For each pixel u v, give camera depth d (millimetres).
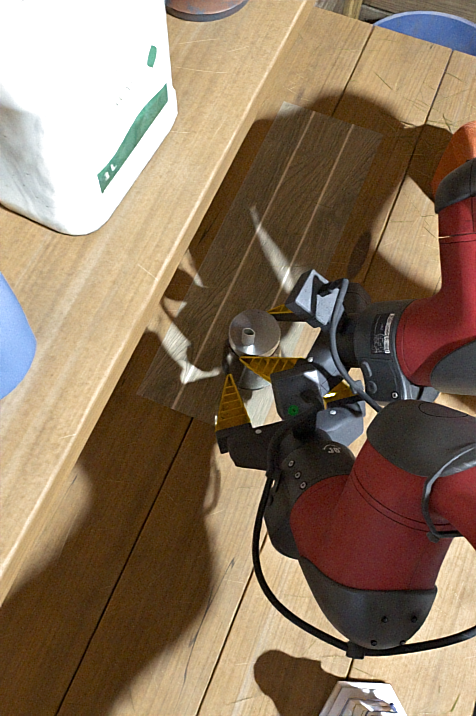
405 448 432
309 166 1046
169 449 862
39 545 810
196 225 449
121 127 385
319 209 1014
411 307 613
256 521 593
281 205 1015
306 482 573
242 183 1030
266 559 810
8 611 780
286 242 989
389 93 1111
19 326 356
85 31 313
